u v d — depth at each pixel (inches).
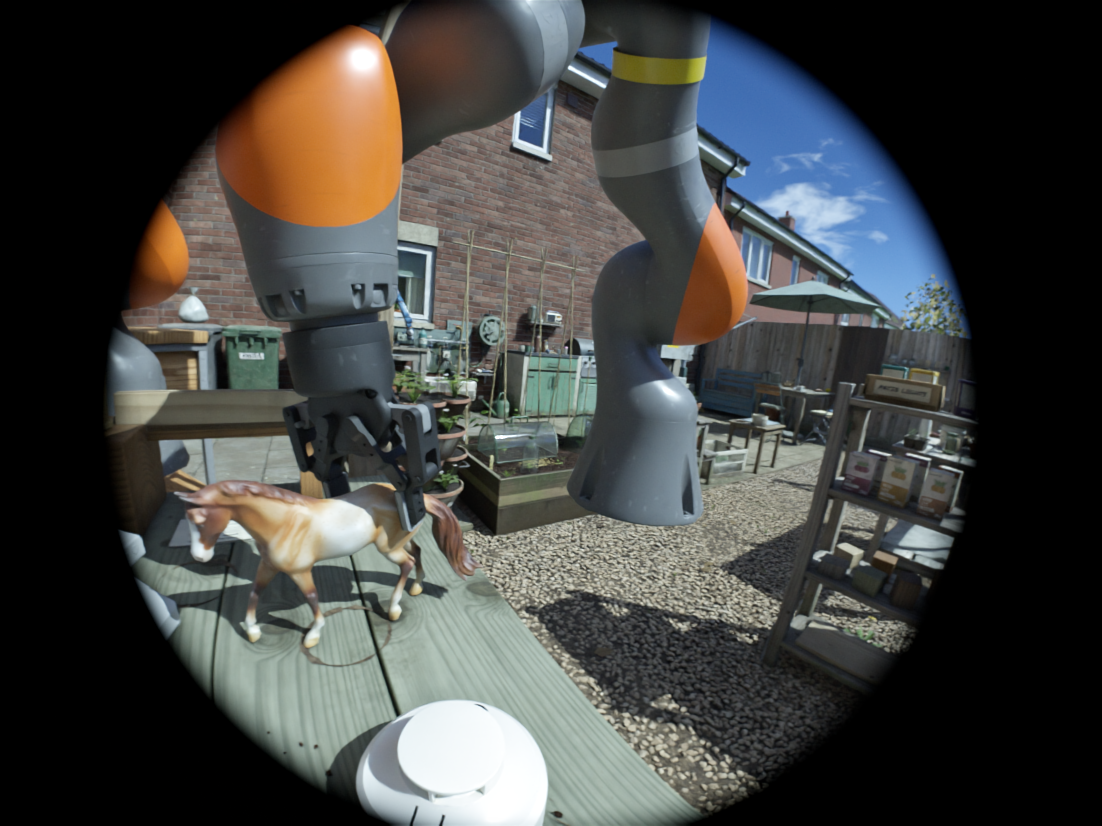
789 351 250.82
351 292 9.18
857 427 45.92
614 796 7.60
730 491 116.49
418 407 10.57
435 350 188.99
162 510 17.36
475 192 183.27
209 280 133.04
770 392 195.42
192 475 87.96
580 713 10.01
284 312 9.02
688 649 50.20
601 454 24.21
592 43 15.01
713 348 300.64
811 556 43.73
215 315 136.86
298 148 7.38
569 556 72.94
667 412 22.45
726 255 19.40
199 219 125.45
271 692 9.15
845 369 220.99
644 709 40.45
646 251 21.81
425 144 12.95
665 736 36.84
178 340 36.58
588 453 25.16
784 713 38.92
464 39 9.42
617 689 43.22
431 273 183.02
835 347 225.31
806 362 241.15
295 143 7.31
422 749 6.40
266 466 100.68
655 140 16.00
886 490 37.69
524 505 80.06
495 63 9.99
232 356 122.67
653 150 16.33
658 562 73.49
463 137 173.77
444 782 5.84
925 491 33.84
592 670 45.95
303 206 7.94
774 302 230.16
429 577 15.72
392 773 6.35
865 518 100.16
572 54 11.47
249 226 8.07
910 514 34.51
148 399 16.05
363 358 10.09
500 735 6.98
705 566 72.44
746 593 64.44
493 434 89.77
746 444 155.83
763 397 267.82
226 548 15.47
